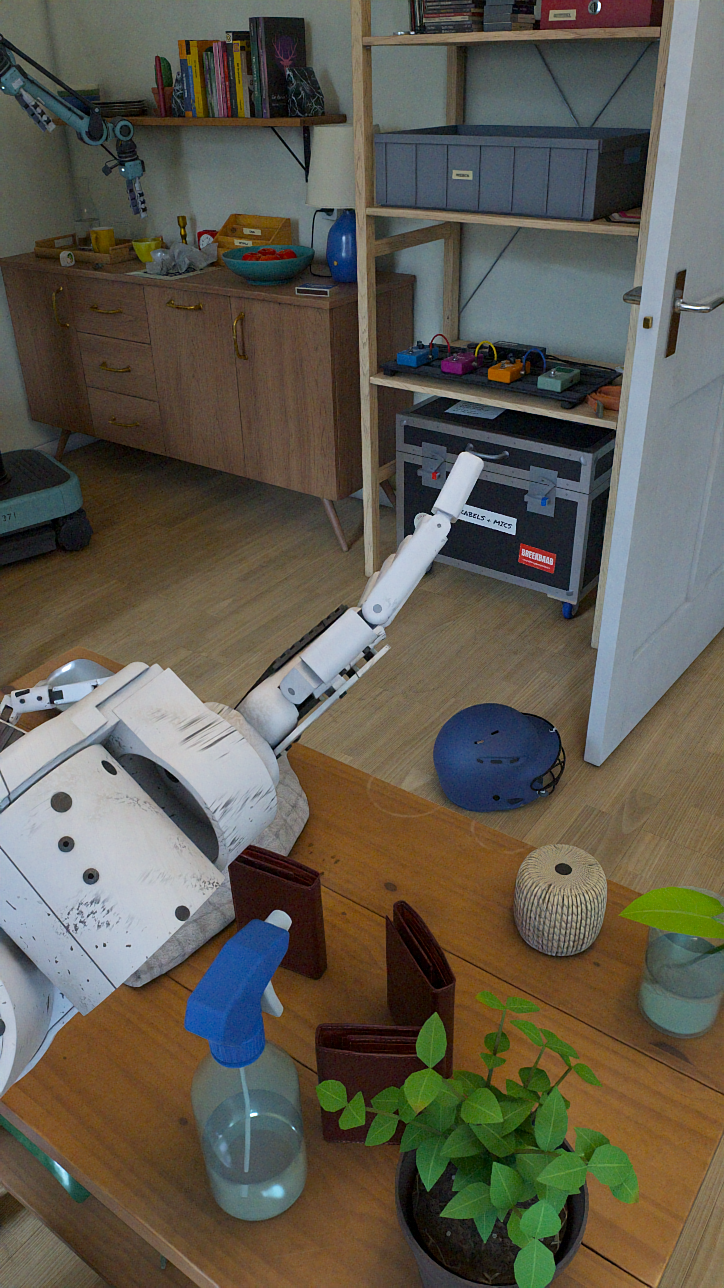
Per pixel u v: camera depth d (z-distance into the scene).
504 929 0.811
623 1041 0.715
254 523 3.353
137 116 3.163
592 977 0.766
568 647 2.610
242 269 2.805
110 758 0.384
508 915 0.824
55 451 3.963
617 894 0.841
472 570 2.774
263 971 0.537
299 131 2.978
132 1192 0.625
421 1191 0.541
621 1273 0.575
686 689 2.426
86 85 3.227
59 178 3.604
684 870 1.890
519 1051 0.710
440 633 2.688
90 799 0.358
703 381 1.901
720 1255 1.272
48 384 3.596
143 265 3.221
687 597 2.326
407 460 2.733
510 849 0.893
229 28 2.954
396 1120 0.476
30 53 3.352
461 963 0.782
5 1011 0.333
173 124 2.970
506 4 1.999
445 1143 0.479
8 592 2.958
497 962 0.782
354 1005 0.749
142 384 3.282
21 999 0.348
